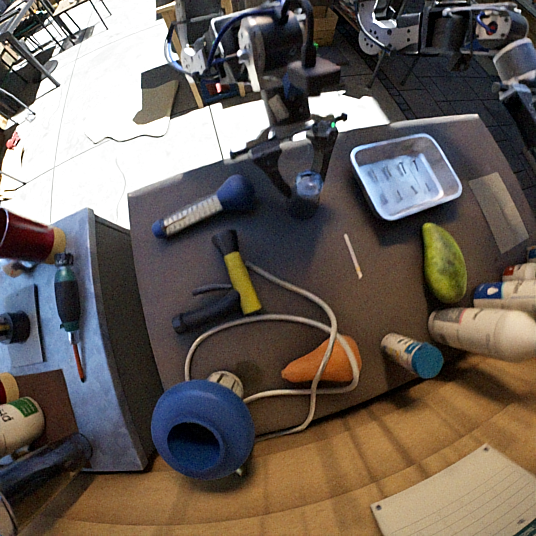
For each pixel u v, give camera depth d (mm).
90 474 240
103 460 236
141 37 1740
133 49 1692
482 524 80
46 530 124
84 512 169
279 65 189
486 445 142
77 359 262
